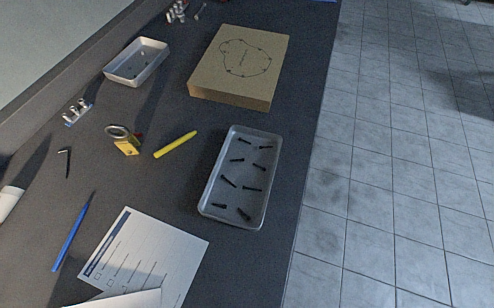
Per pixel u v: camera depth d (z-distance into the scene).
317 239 1.278
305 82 0.674
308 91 0.654
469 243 1.287
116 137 0.475
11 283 0.385
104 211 0.455
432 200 1.420
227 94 0.584
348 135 1.676
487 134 1.715
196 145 0.545
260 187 0.480
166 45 0.701
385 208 1.385
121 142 0.477
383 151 1.608
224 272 0.403
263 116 0.599
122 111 0.596
